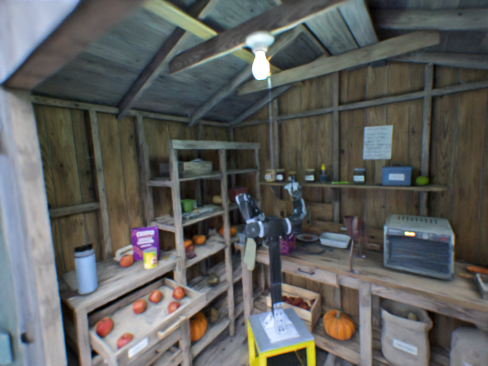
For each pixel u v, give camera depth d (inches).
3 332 32.50
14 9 23.81
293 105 88.82
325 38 47.81
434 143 66.01
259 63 38.75
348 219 61.93
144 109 72.14
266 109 95.86
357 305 83.30
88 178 61.93
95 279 47.49
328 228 83.12
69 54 23.81
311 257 68.78
